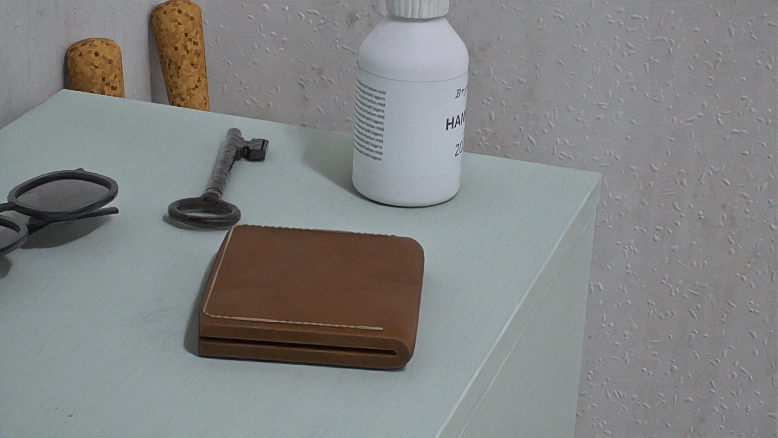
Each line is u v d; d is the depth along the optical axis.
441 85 0.981
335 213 0.993
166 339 0.851
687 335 1.315
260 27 1.331
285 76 1.338
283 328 0.829
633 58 1.260
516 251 0.960
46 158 1.043
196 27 1.300
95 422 0.779
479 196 1.025
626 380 1.341
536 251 0.962
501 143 1.308
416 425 0.791
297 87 1.339
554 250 0.966
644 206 1.293
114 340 0.847
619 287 1.318
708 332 1.310
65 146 1.061
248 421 0.786
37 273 0.907
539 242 0.972
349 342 0.829
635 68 1.262
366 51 0.988
